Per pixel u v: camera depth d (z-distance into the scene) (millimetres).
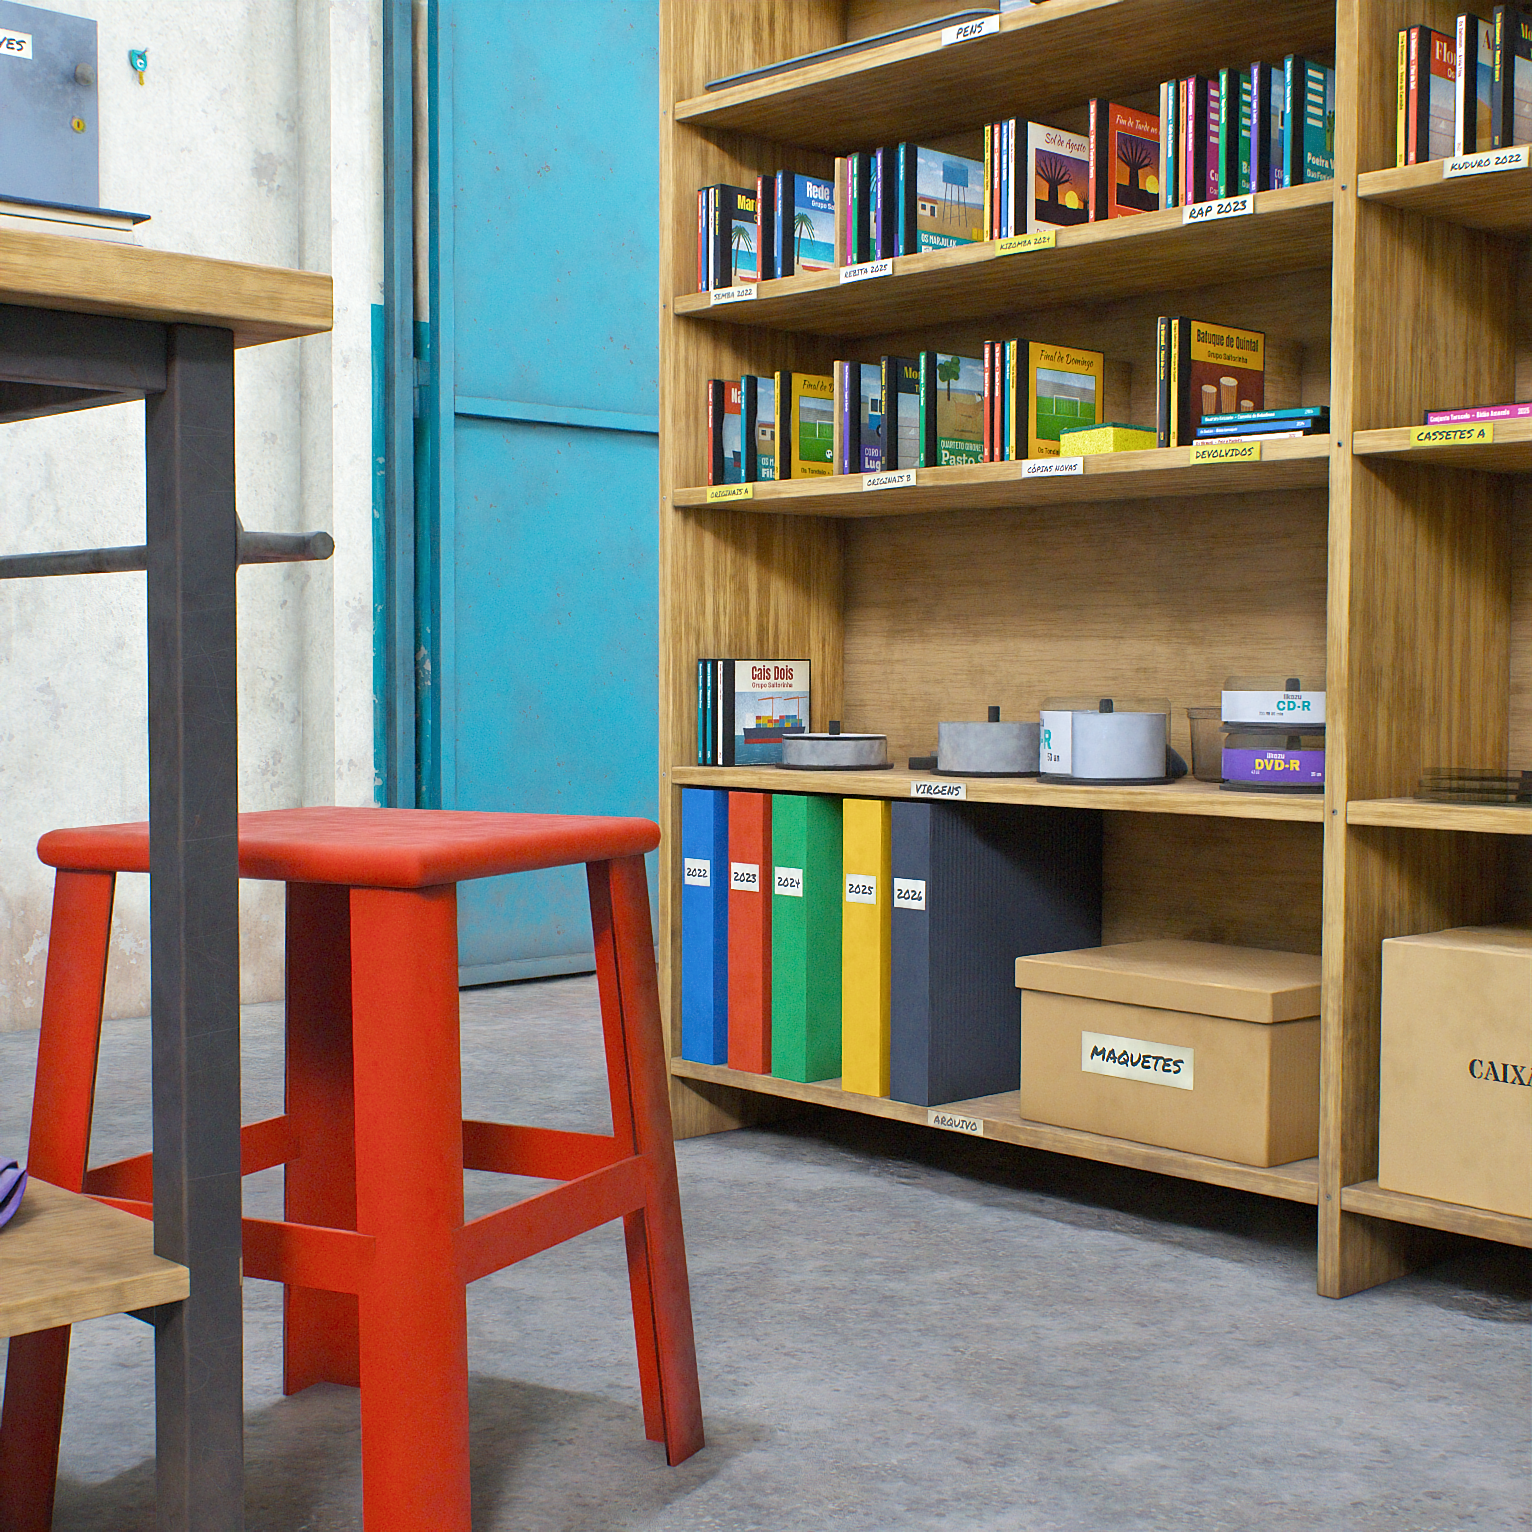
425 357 3840
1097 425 2166
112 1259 1165
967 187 2389
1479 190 1877
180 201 3508
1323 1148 1957
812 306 2491
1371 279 1928
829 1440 1593
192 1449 1160
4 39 3222
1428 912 2035
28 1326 1094
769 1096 2702
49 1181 1413
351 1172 1685
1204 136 2066
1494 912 2120
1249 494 2329
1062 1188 2368
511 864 1373
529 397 3858
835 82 2371
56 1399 1404
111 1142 2582
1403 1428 1622
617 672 4019
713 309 2513
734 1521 1442
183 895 1145
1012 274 2284
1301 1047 2048
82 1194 1402
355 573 3640
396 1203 1295
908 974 2312
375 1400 1297
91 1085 1404
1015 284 2344
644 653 4061
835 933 2450
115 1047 3225
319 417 3628
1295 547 2291
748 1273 2032
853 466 2387
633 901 1528
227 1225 1169
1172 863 2415
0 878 3343
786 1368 1757
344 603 3628
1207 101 2067
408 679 3706
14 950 3363
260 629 3635
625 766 4040
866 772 2434
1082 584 2492
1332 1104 1949
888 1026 2355
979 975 2345
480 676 3807
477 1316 1895
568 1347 1809
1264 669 2322
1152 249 2146
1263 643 2322
